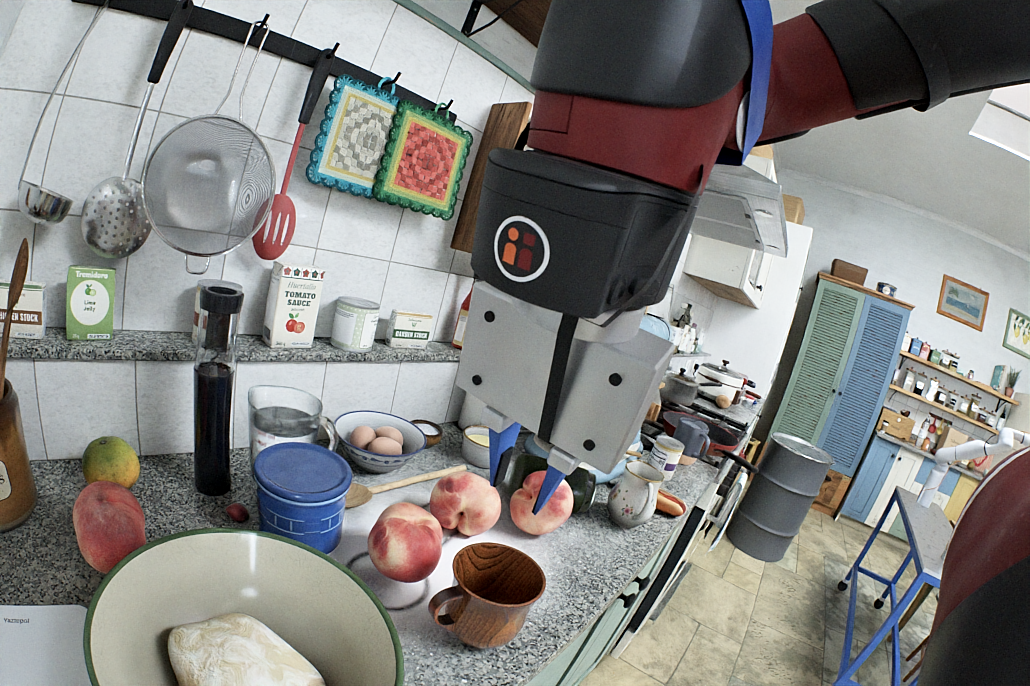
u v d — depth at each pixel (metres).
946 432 2.389
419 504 0.568
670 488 0.839
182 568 0.239
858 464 2.771
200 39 0.346
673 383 1.650
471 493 0.509
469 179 0.799
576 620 0.412
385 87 0.585
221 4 0.341
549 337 0.200
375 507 0.527
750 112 0.146
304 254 0.601
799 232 2.402
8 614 0.099
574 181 0.124
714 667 1.228
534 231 0.136
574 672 0.769
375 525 0.402
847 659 0.998
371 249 0.694
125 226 0.346
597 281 0.139
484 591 0.396
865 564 2.103
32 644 0.099
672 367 1.969
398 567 0.375
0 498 0.163
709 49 0.112
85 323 0.328
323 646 0.265
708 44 0.111
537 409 0.217
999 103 1.091
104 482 0.253
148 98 0.311
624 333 0.186
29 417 0.263
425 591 0.404
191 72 0.360
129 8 0.242
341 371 0.645
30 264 0.268
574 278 0.138
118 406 0.371
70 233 0.307
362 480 0.580
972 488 1.946
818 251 3.426
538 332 0.203
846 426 2.878
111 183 0.314
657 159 0.138
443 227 0.799
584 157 0.143
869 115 0.181
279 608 0.280
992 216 1.867
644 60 0.117
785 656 1.271
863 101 0.168
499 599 0.393
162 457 0.429
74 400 0.317
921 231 2.691
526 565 0.381
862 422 2.789
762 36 0.119
